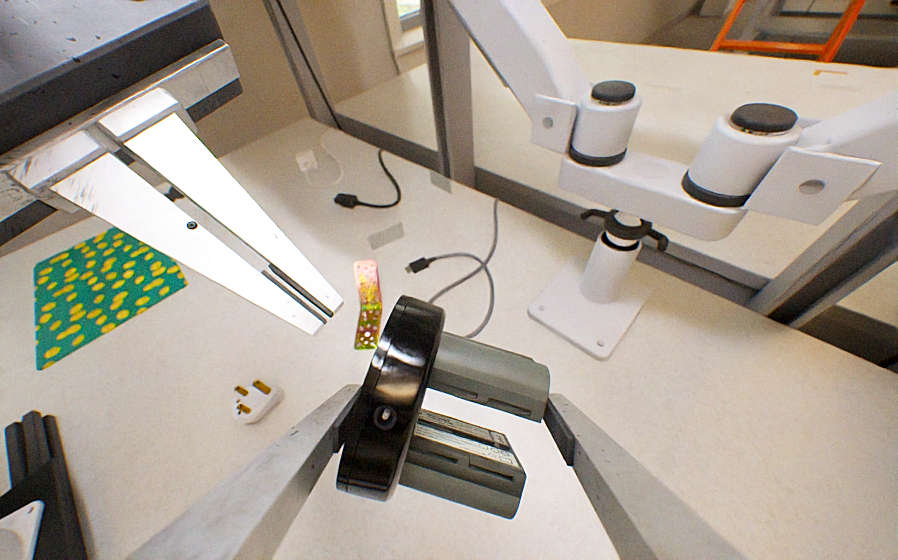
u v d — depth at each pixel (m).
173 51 0.130
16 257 0.692
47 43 0.107
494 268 0.509
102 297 0.572
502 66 0.325
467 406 0.375
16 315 0.571
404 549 0.298
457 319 0.455
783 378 0.354
